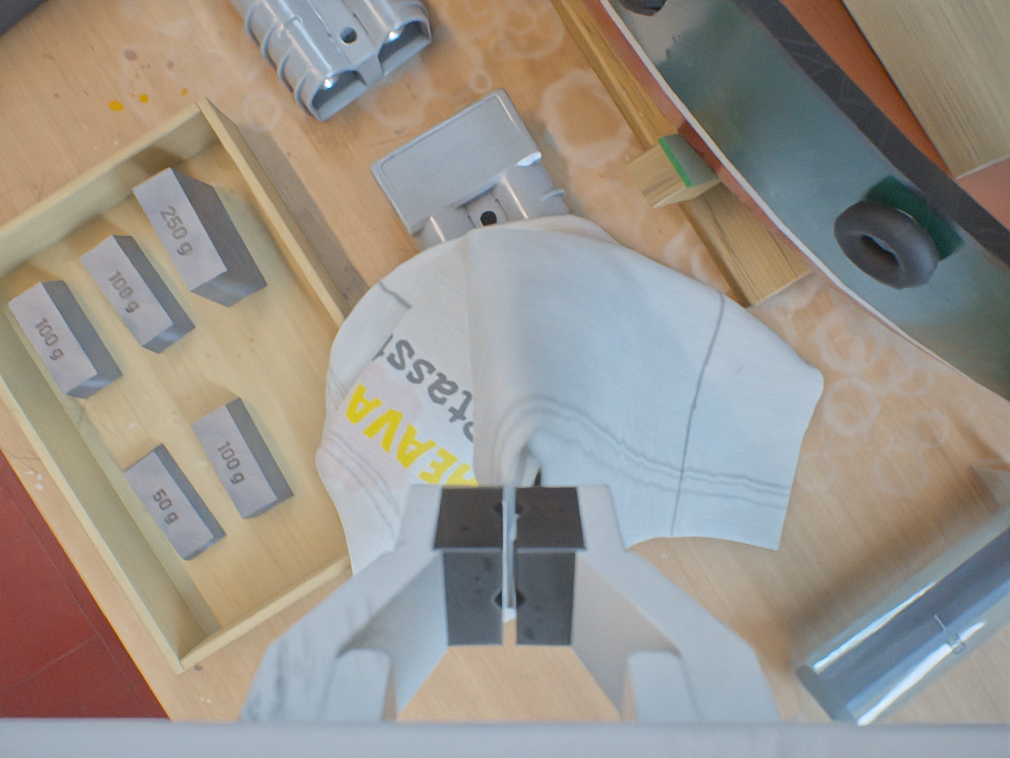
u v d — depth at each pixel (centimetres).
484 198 24.0
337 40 24.0
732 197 24.7
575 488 9.9
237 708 26.2
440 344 23.3
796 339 25.9
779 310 25.9
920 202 12.5
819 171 14.4
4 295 25.8
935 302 14.8
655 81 18.1
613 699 8.6
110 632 107.0
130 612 26.3
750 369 24.5
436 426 23.0
